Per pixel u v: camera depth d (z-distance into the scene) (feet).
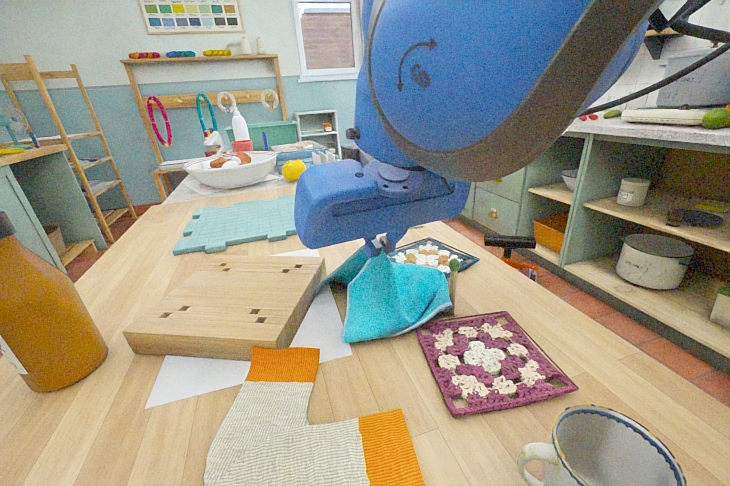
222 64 10.989
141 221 2.717
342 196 0.909
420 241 1.959
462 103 0.368
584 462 0.738
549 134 0.378
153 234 2.417
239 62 11.116
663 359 4.410
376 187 0.977
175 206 3.061
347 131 0.874
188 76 10.826
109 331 1.384
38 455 0.898
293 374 1.086
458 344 1.156
